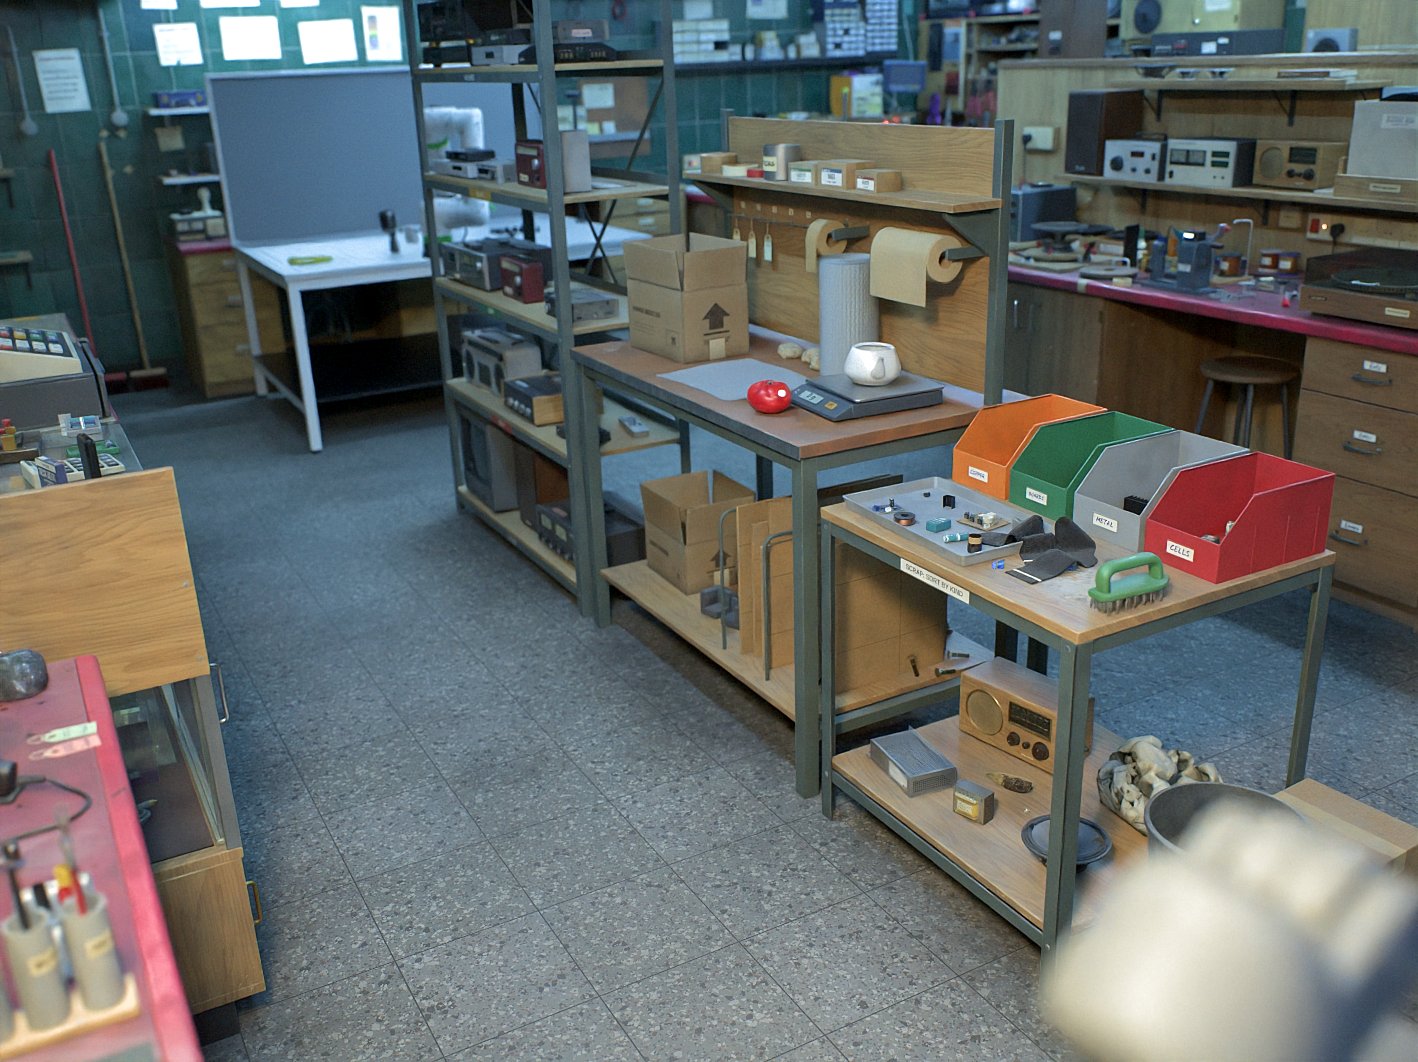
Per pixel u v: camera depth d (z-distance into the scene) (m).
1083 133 4.996
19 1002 1.178
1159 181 4.723
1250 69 4.567
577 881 2.743
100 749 1.615
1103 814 2.642
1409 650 3.607
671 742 3.280
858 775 2.819
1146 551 2.368
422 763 3.229
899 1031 2.290
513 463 4.618
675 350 3.459
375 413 6.486
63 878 1.314
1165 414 4.787
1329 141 4.224
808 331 3.545
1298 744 2.477
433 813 3.012
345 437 6.088
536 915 2.639
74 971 1.136
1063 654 2.121
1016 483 2.646
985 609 2.283
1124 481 2.558
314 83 6.595
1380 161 3.971
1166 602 2.178
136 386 7.086
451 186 4.329
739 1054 2.253
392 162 6.892
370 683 3.657
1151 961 0.395
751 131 3.598
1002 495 2.693
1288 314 3.847
